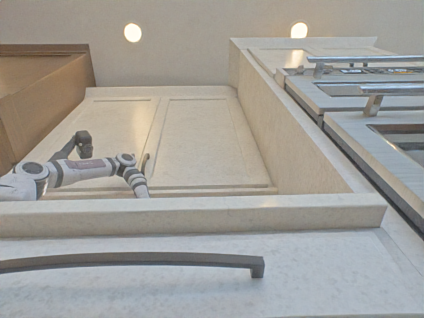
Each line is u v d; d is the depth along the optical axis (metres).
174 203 0.418
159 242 0.387
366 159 0.539
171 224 0.416
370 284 0.323
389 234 0.418
